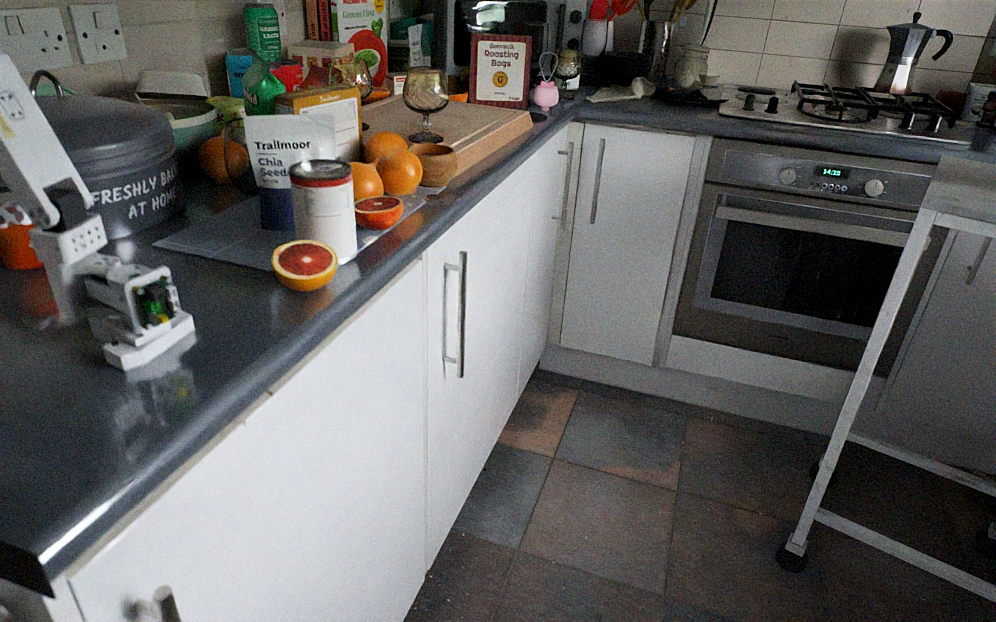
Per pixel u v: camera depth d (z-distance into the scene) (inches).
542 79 79.85
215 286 28.55
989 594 50.28
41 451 19.06
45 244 22.21
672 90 71.15
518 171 53.46
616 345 79.93
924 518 67.27
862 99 70.57
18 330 24.64
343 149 42.66
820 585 59.28
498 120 53.95
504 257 54.62
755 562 61.17
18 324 25.01
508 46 61.56
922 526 66.28
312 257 28.49
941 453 74.67
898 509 68.21
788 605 57.23
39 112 22.06
